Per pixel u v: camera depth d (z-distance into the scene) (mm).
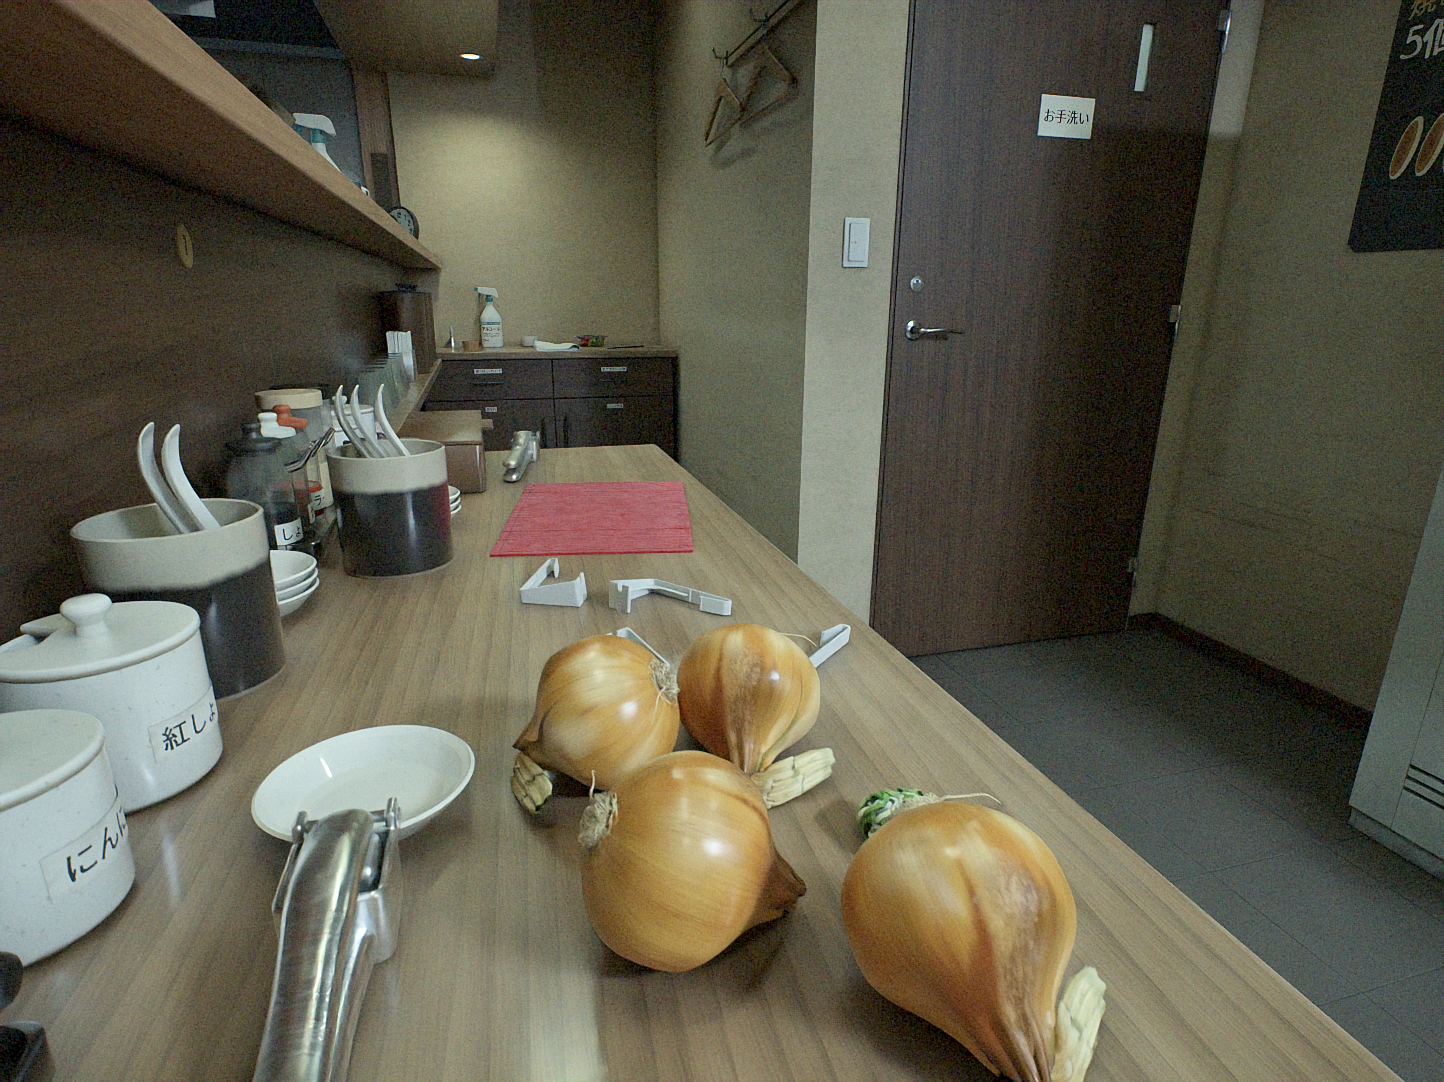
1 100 474
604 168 3596
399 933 294
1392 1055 1210
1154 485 2608
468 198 3477
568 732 346
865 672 502
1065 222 2242
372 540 647
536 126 3472
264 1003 265
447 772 374
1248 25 2232
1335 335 2111
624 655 365
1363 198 2017
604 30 3440
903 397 2256
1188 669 2469
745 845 259
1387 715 1630
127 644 352
